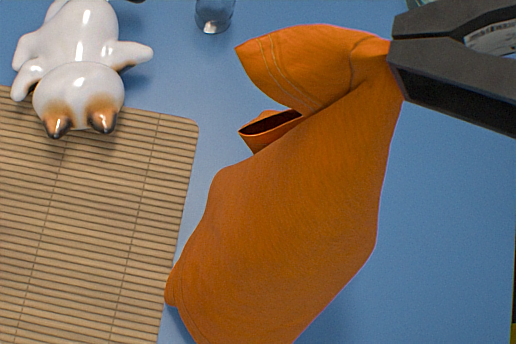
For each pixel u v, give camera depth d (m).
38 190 0.610
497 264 0.592
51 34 0.602
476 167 0.623
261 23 0.672
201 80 0.651
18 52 0.623
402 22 0.219
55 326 0.571
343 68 0.249
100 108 0.584
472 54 0.198
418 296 0.583
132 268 0.587
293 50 0.268
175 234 0.597
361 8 0.679
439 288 0.585
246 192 0.374
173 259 0.594
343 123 0.266
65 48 0.594
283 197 0.326
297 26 0.270
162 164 0.618
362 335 0.572
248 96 0.645
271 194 0.337
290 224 0.332
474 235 0.601
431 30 0.211
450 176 0.619
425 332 0.573
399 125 0.636
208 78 0.651
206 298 0.460
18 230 0.598
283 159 0.322
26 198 0.607
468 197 0.613
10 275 0.585
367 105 0.251
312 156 0.293
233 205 0.398
